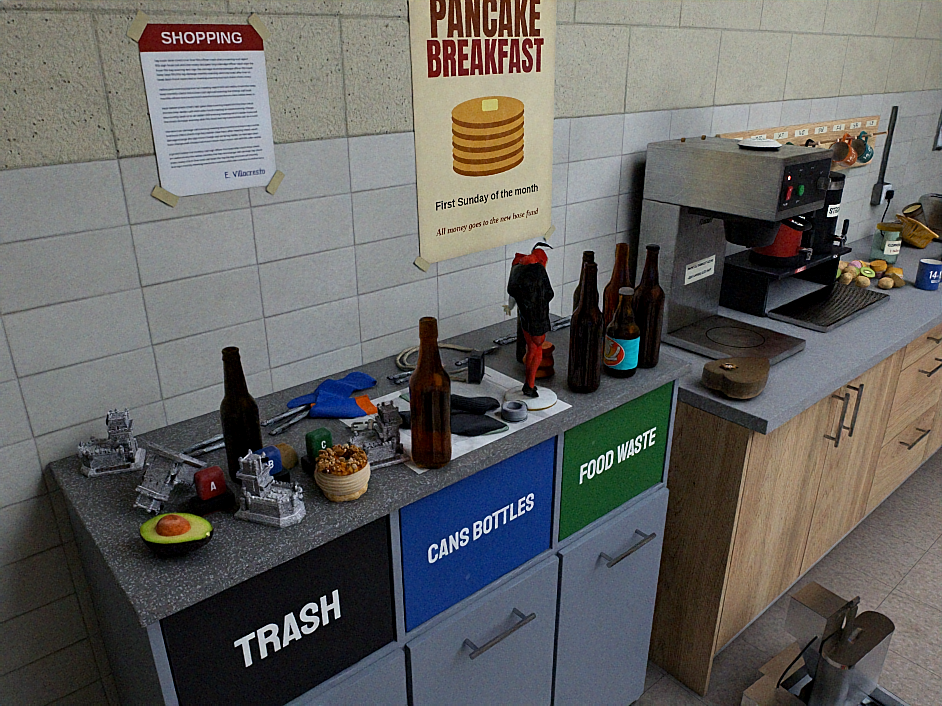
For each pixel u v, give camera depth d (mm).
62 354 1212
